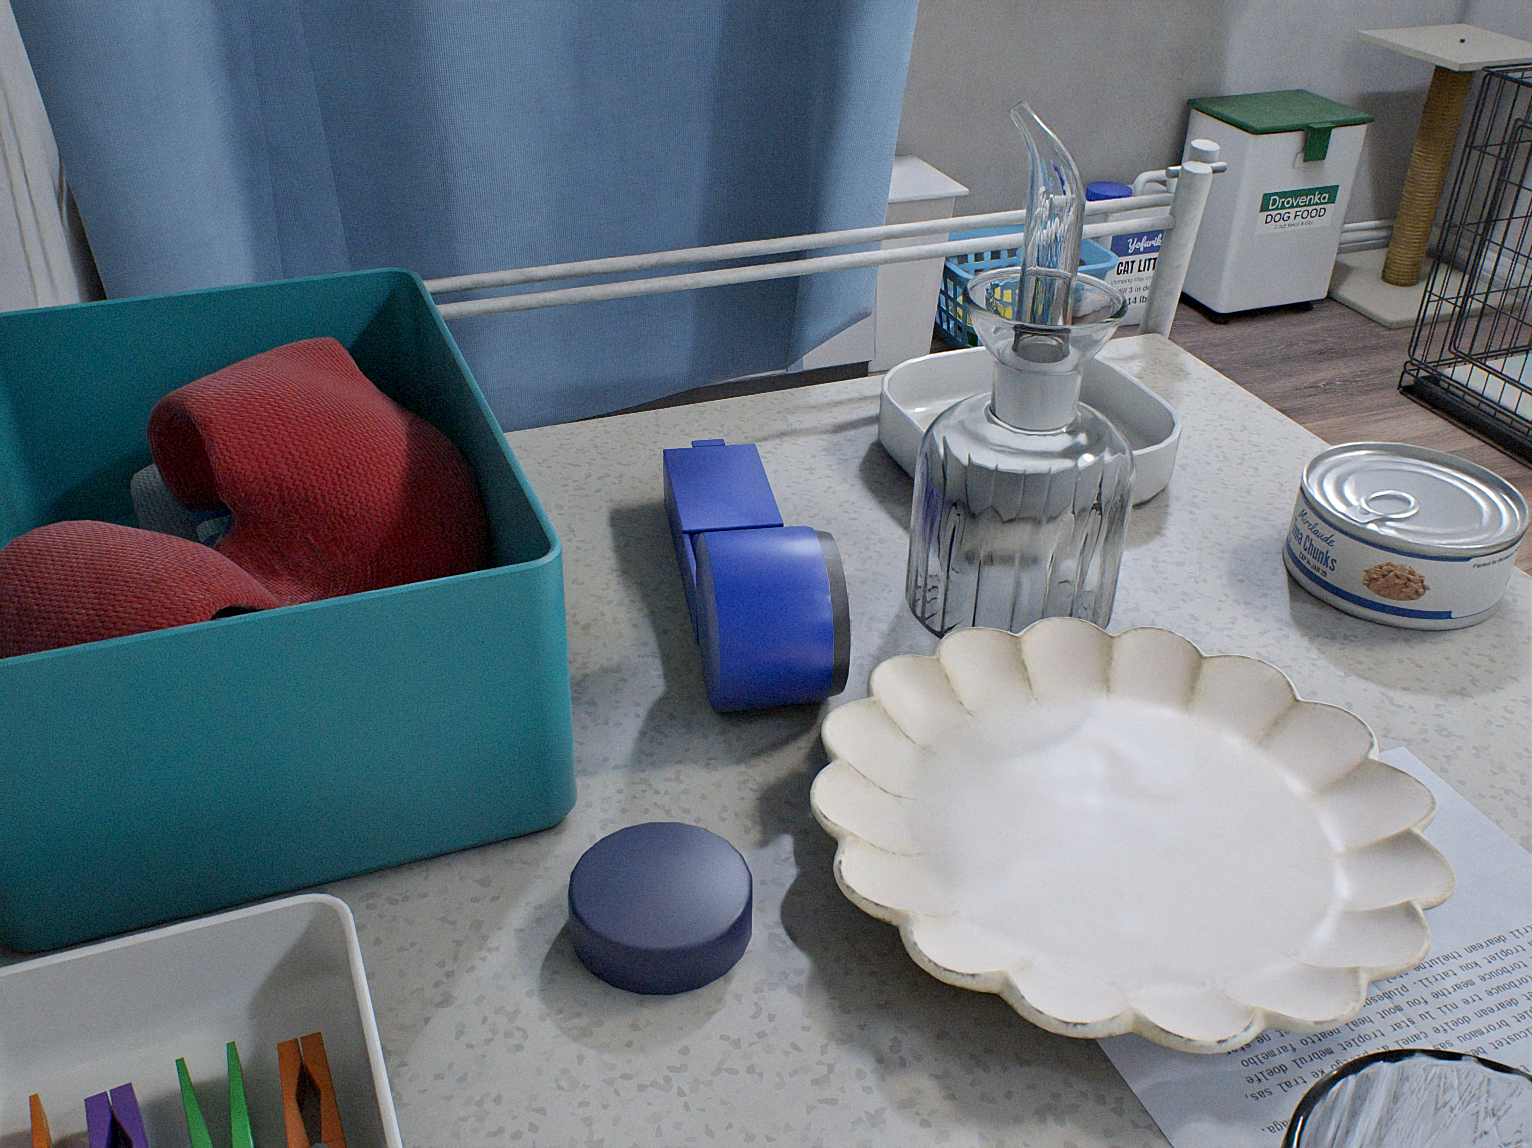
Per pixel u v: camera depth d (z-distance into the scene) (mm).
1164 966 397
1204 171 746
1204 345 3082
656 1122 365
